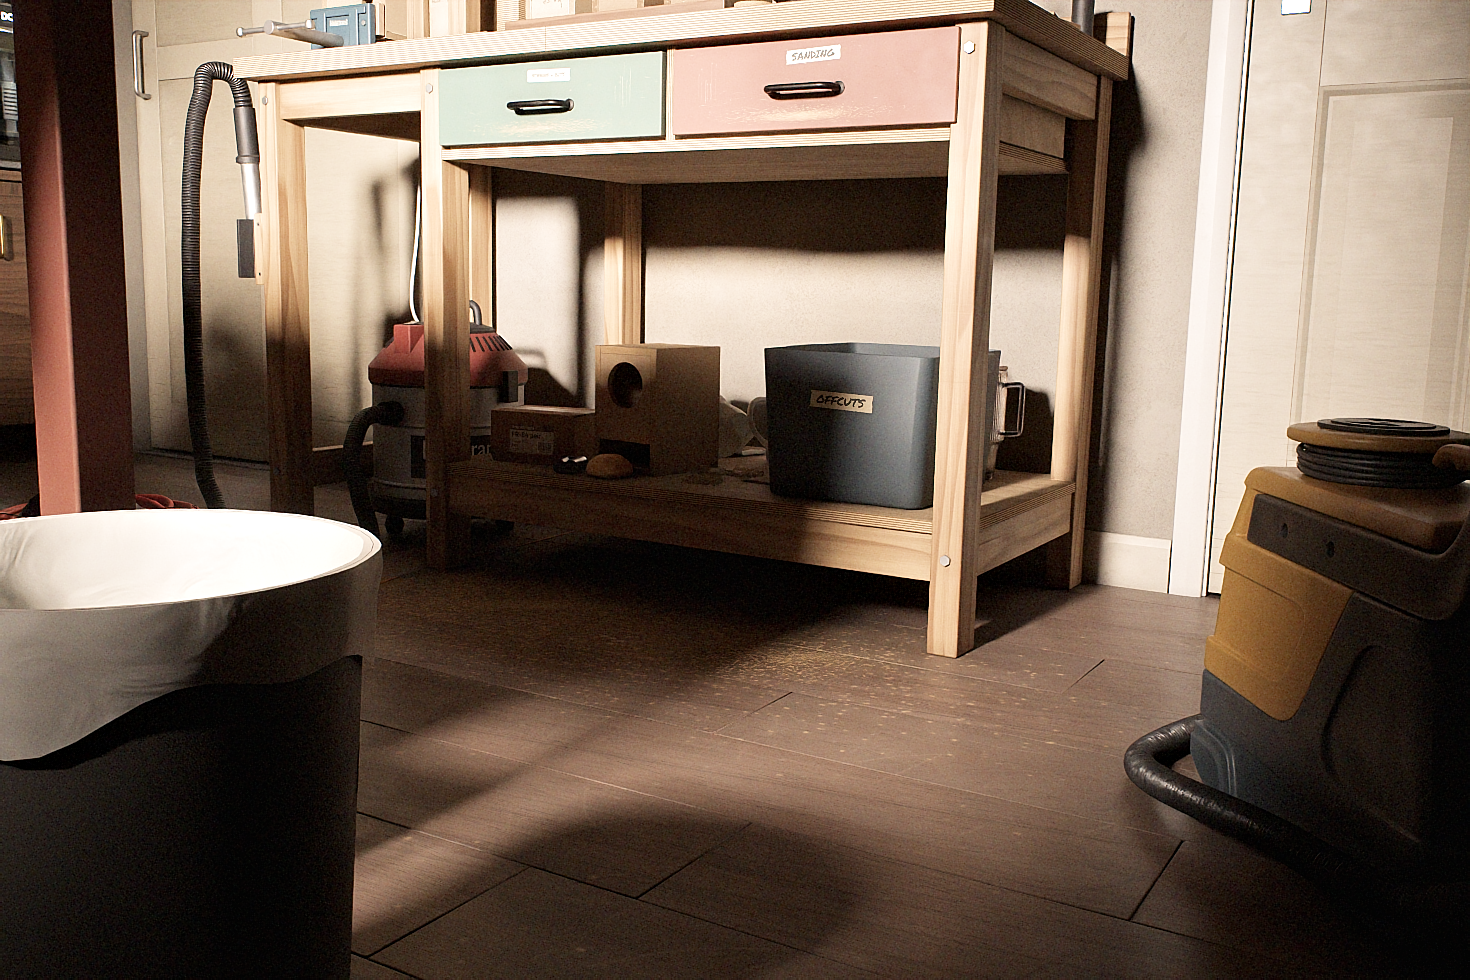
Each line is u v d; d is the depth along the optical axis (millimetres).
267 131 2412
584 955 1006
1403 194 2022
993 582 2311
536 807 1285
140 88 3591
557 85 2056
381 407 2450
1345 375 2092
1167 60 2170
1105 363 2278
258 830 672
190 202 2376
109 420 917
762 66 1869
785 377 1970
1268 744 1211
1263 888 1145
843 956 1013
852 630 1969
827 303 2539
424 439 2478
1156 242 2212
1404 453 1163
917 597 2187
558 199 2841
